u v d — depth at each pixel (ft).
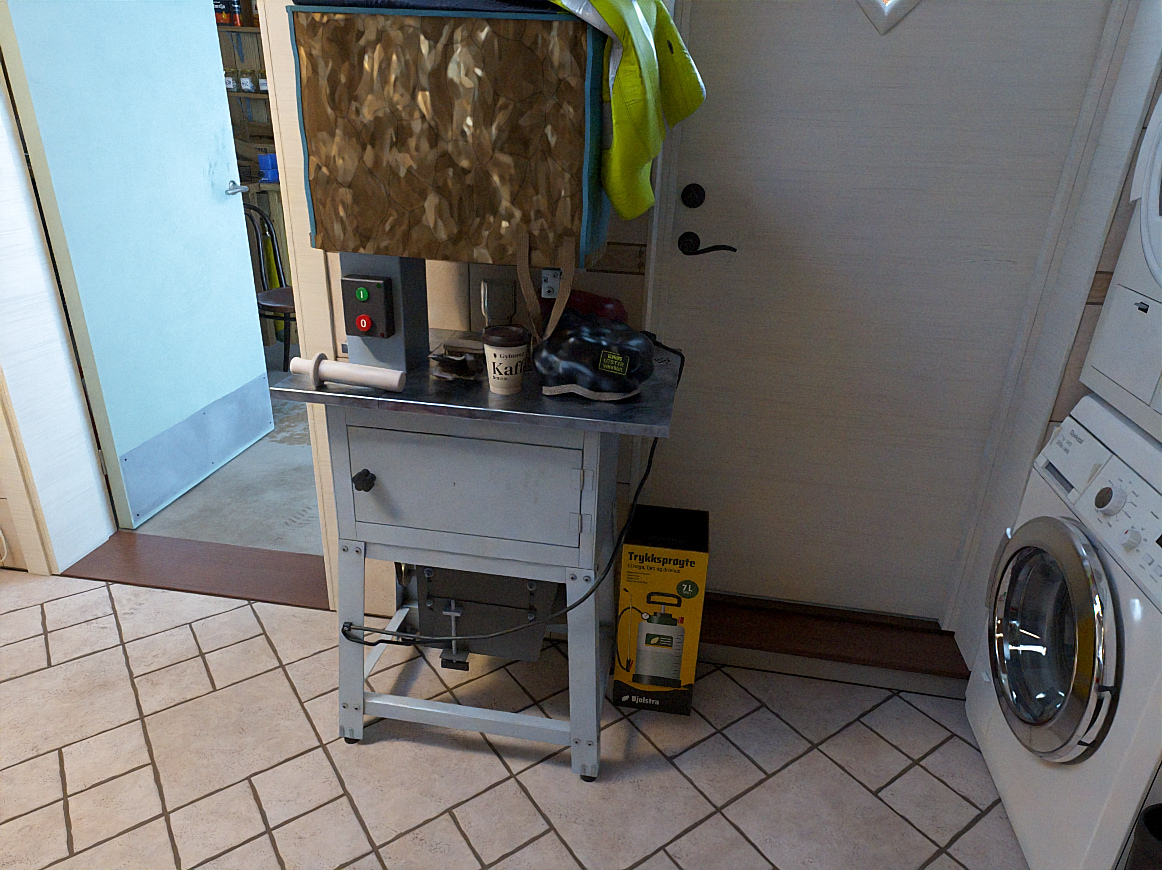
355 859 4.877
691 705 6.069
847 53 5.214
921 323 5.814
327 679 6.315
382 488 4.838
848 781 5.563
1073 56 5.023
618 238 5.387
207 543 8.086
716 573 6.959
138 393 8.115
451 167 4.138
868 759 5.757
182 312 8.667
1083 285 5.030
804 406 6.214
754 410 6.297
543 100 3.953
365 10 3.910
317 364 4.505
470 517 4.814
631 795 5.374
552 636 6.847
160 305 8.311
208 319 9.128
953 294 5.697
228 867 4.800
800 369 6.102
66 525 7.536
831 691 6.403
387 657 6.581
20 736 5.702
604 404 4.492
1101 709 4.076
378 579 6.919
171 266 8.422
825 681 6.511
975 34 5.059
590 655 5.056
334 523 6.712
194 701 6.053
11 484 7.131
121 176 7.613
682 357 5.383
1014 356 5.708
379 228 4.340
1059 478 4.967
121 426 7.924
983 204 5.434
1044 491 5.065
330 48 4.020
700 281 5.962
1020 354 5.660
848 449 6.295
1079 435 4.885
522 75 3.916
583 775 5.452
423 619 5.558
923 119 5.291
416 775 5.466
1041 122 5.190
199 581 7.468
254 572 7.633
